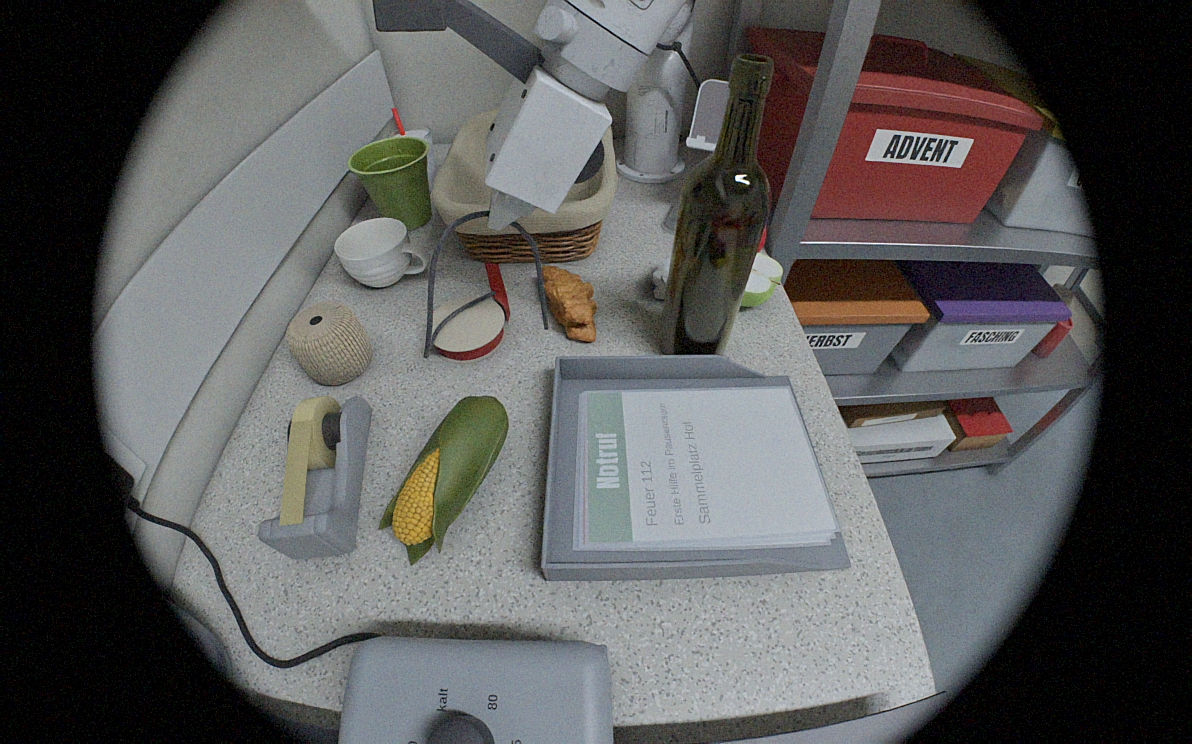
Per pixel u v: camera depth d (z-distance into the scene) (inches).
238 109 16.72
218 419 16.07
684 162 31.95
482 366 19.03
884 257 24.74
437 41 29.07
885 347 34.47
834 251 24.39
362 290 22.45
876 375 37.31
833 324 32.08
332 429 14.49
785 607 12.63
